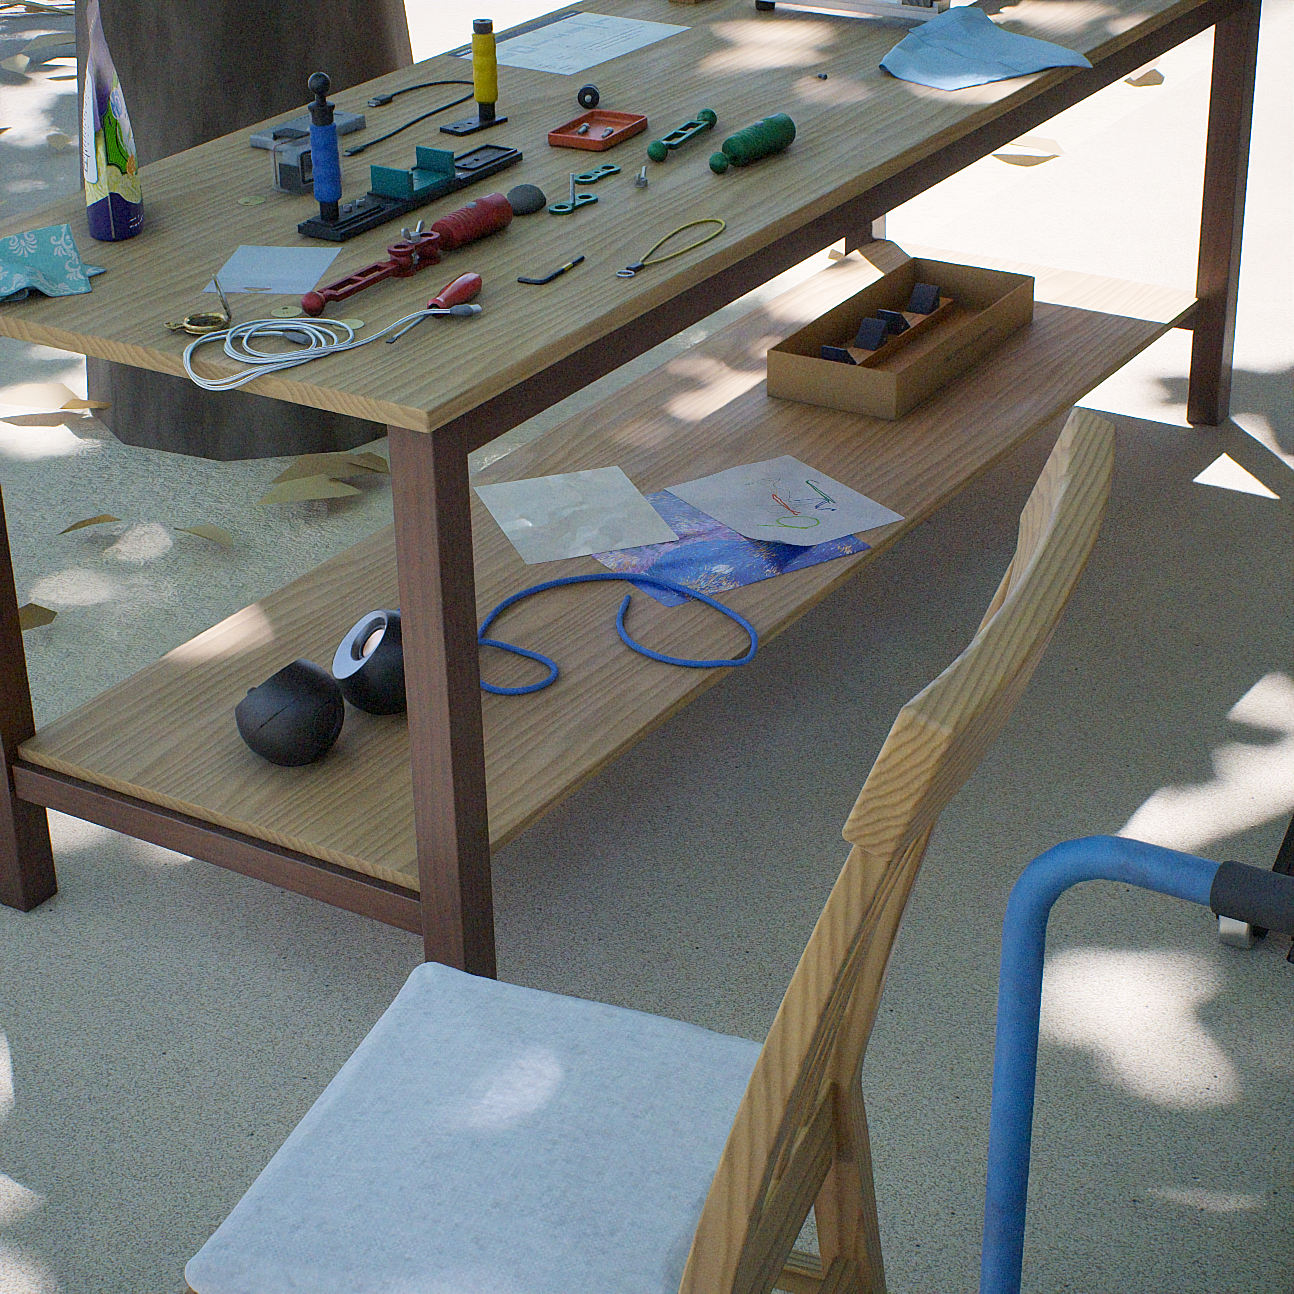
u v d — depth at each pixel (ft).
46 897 10.675
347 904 9.575
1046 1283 8.500
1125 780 11.352
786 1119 5.649
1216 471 14.286
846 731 11.795
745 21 12.517
